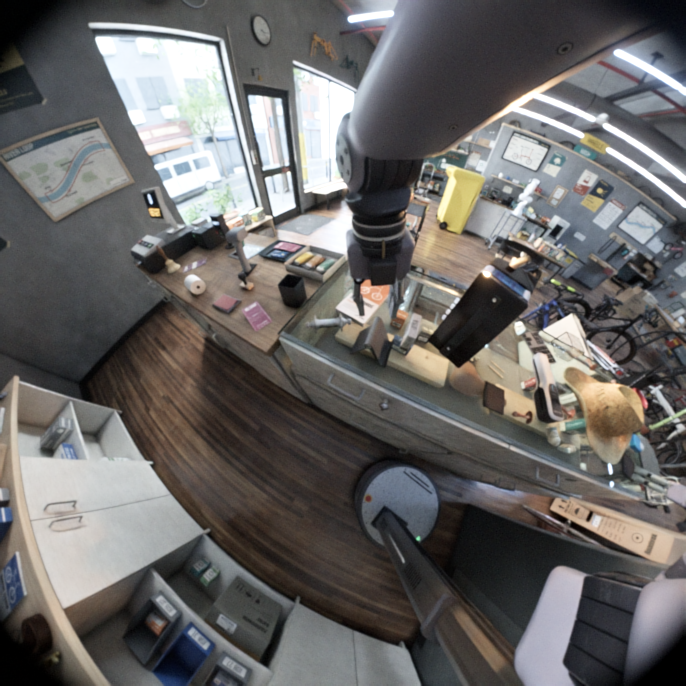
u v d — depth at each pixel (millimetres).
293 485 1000
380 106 53
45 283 664
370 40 1746
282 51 1128
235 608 410
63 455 451
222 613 362
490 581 443
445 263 2573
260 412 1261
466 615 156
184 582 492
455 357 398
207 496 889
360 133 75
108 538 313
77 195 645
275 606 508
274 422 1228
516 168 2313
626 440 263
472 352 358
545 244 2116
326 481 1028
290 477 1027
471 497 943
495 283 271
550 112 2209
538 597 250
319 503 947
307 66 1502
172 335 1616
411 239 174
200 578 545
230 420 1205
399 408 453
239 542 758
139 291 1527
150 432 1060
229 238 577
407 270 209
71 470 390
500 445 336
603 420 289
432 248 2838
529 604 254
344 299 534
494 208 2837
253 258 786
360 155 92
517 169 2315
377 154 83
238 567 626
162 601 272
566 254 2632
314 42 1258
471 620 144
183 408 1211
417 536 673
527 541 441
